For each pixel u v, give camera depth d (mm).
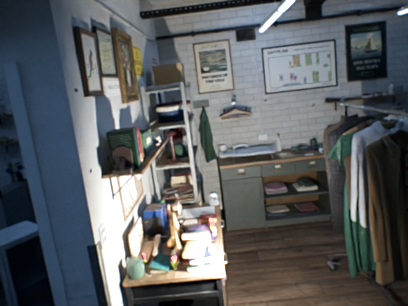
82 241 1740
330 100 4602
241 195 4325
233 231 4450
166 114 3338
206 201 4996
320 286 3113
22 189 4605
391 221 2302
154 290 2029
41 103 1616
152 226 2555
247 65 4634
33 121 1632
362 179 2322
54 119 1628
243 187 4305
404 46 4556
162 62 4646
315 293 3024
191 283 2017
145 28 3864
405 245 2315
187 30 4565
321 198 4744
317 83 4652
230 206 4354
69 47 1689
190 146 3172
